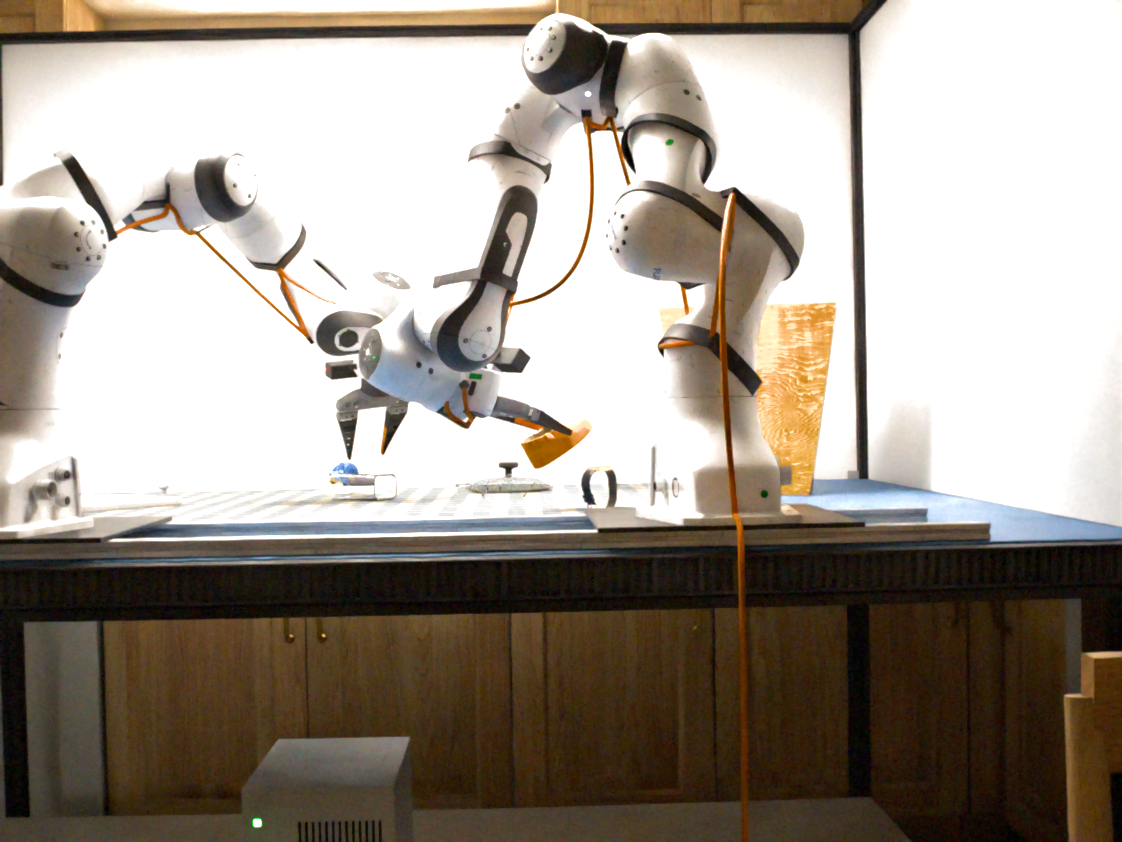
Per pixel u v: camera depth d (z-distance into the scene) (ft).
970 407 6.901
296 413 8.902
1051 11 5.725
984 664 9.766
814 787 9.754
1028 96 6.015
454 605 4.719
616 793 9.719
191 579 4.567
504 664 9.684
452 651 9.679
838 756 9.750
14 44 8.813
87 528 4.990
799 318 7.330
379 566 4.589
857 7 10.624
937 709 9.763
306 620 9.650
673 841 8.055
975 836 9.991
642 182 4.977
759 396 7.418
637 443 8.978
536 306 8.949
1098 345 5.342
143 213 5.903
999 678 9.769
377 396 7.322
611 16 10.591
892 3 8.150
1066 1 5.564
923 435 7.723
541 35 5.457
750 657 9.751
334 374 7.397
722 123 8.979
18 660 8.702
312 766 6.772
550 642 9.714
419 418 8.929
